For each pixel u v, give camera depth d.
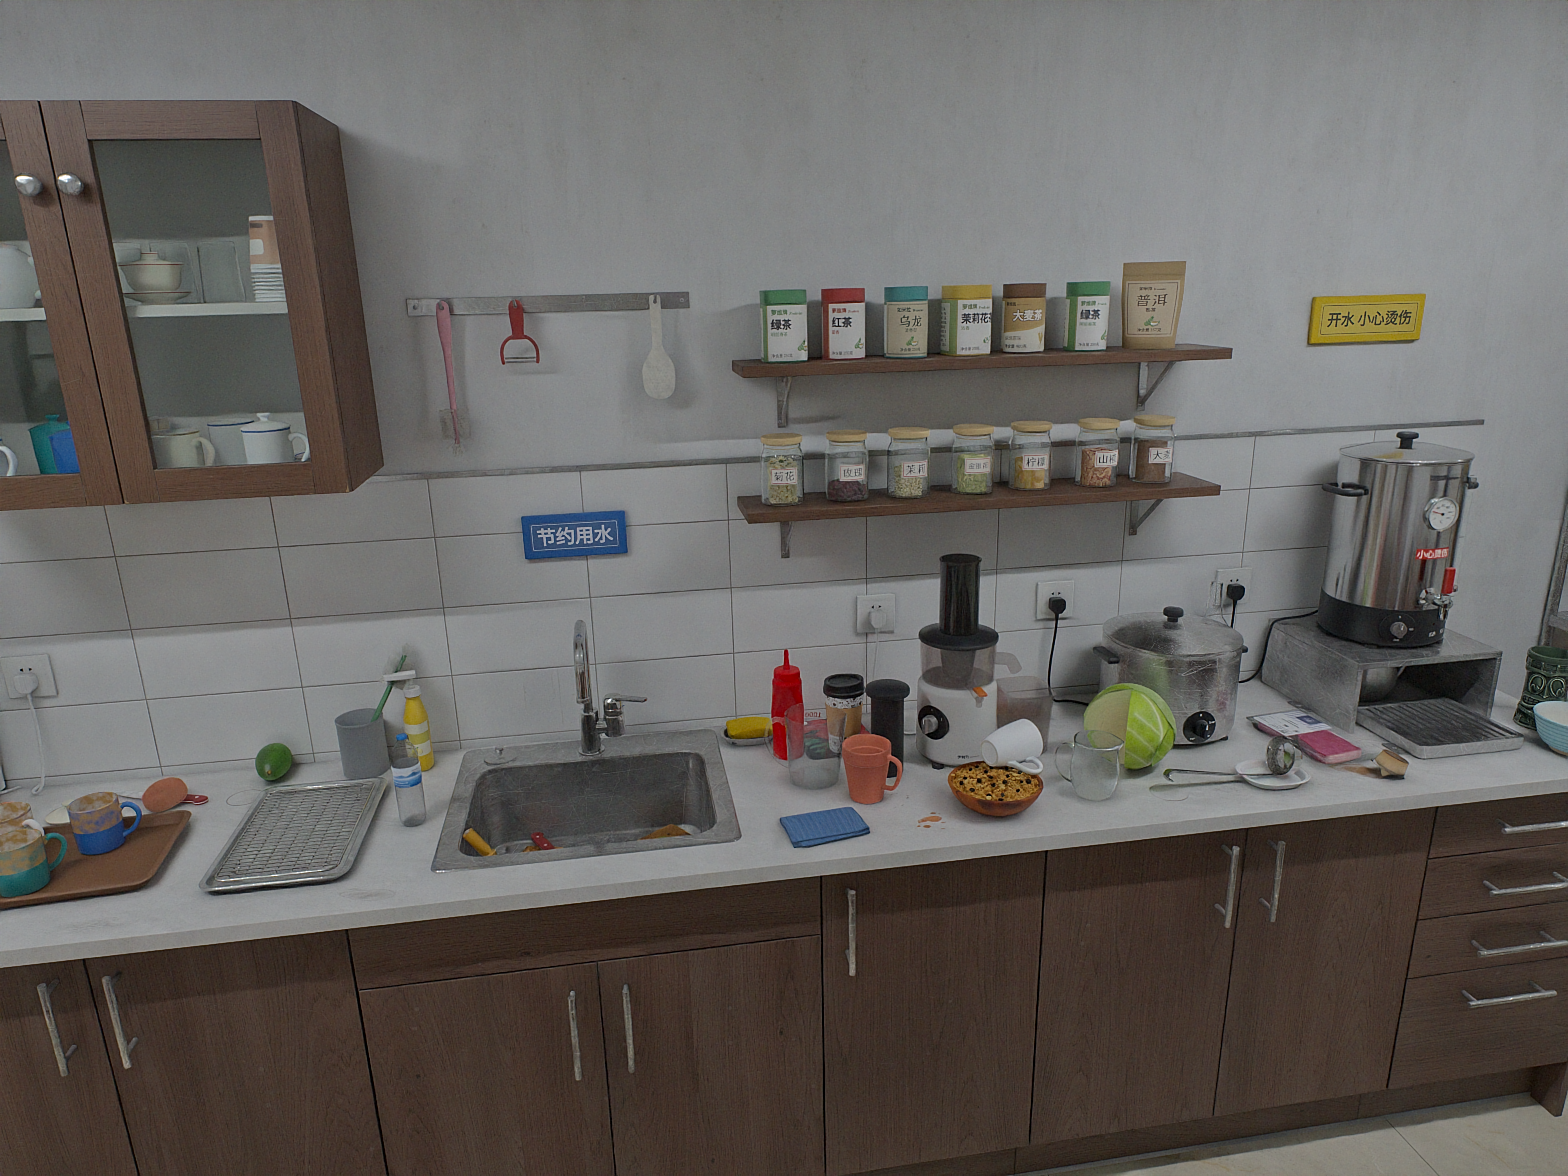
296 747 2.170
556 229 1.975
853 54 1.973
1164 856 1.930
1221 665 2.091
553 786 2.162
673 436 2.122
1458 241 2.280
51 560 1.988
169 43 1.791
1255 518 2.383
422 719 2.102
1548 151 2.255
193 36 1.793
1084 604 2.374
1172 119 2.104
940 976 1.925
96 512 1.977
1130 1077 2.070
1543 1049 2.238
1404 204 2.235
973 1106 2.025
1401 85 2.161
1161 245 2.174
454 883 1.726
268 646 2.101
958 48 2.000
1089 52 2.041
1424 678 2.403
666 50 1.919
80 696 2.069
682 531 2.173
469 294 1.983
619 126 1.942
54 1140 1.726
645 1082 1.885
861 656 2.320
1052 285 2.161
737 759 2.147
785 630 2.273
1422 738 2.102
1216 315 2.238
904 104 2.013
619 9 1.887
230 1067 1.741
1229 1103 2.133
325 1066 1.769
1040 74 2.038
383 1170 1.847
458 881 1.731
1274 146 2.154
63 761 2.100
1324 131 2.162
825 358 2.032
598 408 2.082
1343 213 2.219
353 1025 1.756
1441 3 2.126
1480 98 2.196
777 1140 1.971
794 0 1.930
